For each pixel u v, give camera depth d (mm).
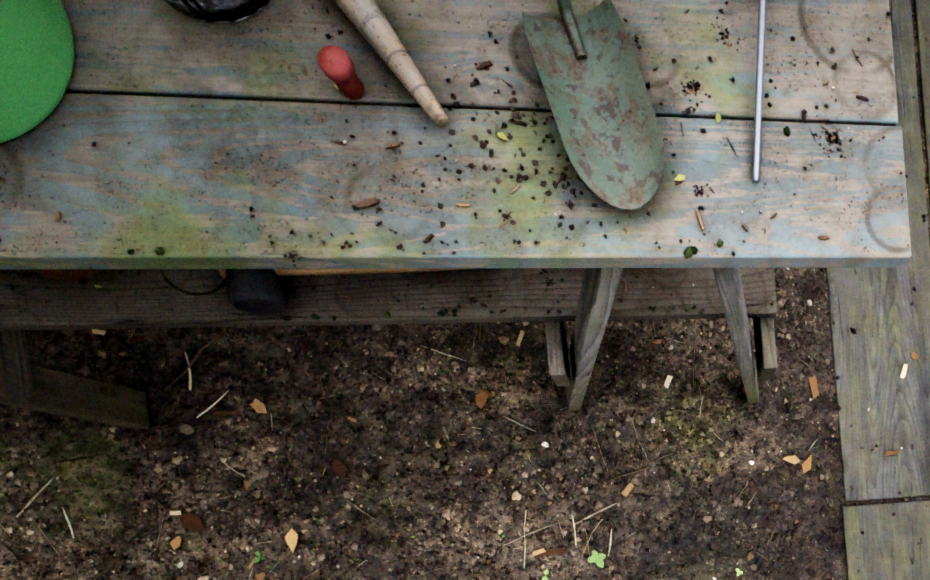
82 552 1142
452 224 529
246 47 499
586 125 539
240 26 498
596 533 1300
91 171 482
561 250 546
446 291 965
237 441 1182
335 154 512
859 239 594
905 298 1416
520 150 537
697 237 567
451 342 1246
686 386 1330
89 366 1135
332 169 512
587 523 1297
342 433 1212
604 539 1303
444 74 526
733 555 1353
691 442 1329
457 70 527
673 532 1329
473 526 1255
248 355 1181
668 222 562
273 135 504
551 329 1016
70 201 480
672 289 1027
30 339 1117
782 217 580
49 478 1125
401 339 1229
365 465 1222
